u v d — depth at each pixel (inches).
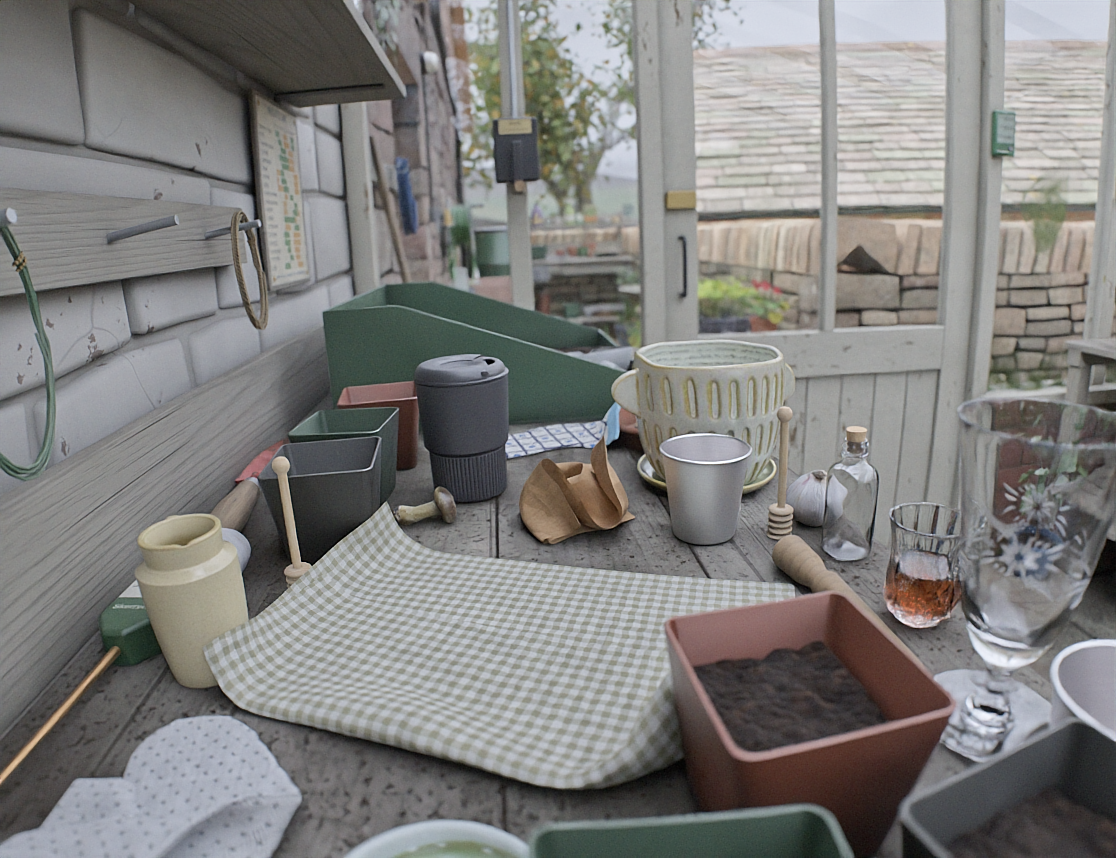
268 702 13.58
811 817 6.94
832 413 69.10
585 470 23.08
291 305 42.00
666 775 11.69
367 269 59.68
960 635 14.96
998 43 59.07
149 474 20.40
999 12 58.27
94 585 16.67
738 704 10.26
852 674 10.89
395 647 15.97
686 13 57.43
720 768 8.68
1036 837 6.97
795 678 10.69
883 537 73.63
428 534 22.62
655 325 63.37
